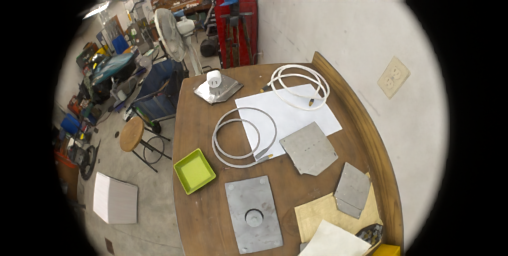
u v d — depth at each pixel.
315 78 0.472
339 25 0.293
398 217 0.122
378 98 0.248
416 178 0.108
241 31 1.245
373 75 0.244
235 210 0.243
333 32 0.340
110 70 1.171
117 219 0.518
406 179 0.143
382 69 0.203
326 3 0.284
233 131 0.352
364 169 0.276
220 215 0.243
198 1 2.403
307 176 0.285
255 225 0.200
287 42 0.738
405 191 0.136
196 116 0.380
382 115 0.244
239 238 0.208
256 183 0.275
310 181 0.278
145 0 1.722
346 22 0.255
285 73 0.481
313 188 0.268
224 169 0.300
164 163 1.179
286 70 0.492
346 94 0.372
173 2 2.306
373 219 0.187
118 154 1.188
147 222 0.807
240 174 0.294
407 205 0.113
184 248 0.186
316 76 0.469
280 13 0.664
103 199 0.488
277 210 0.248
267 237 0.208
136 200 0.892
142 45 2.682
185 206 0.248
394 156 0.201
